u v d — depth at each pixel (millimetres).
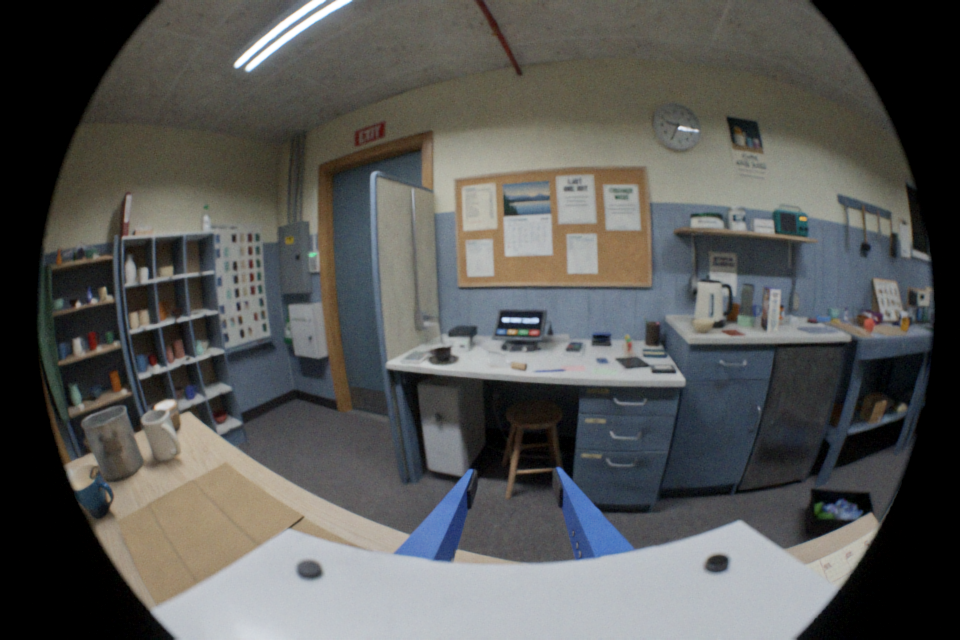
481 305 2025
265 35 877
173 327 1587
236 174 2036
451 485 1675
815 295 1274
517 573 53
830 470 867
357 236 2348
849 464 874
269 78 1320
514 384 2039
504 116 1774
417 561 57
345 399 2595
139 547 145
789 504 921
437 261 2074
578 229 1747
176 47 595
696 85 1335
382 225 1499
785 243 1322
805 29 459
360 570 51
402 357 1639
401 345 1688
